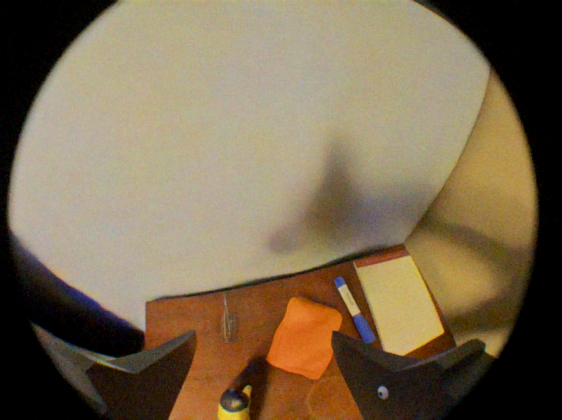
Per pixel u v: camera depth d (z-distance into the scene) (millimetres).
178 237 240
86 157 129
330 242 349
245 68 124
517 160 139
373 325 302
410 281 348
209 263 302
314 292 350
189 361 86
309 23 104
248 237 277
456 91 162
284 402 222
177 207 205
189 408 202
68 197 146
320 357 251
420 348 259
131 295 327
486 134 193
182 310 317
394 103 171
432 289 372
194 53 106
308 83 144
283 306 332
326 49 123
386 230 383
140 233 217
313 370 237
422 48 121
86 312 358
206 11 84
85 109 101
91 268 238
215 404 213
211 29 96
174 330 291
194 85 124
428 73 144
